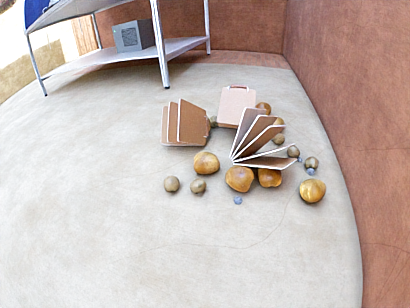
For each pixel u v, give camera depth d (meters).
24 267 0.308
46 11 0.836
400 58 0.197
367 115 0.392
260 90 1.061
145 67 1.710
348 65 0.486
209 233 0.426
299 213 0.442
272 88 1.086
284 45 1.834
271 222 0.433
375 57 0.312
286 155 0.615
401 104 0.233
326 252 0.348
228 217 0.456
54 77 2.458
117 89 1.268
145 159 0.644
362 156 0.413
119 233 0.430
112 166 0.626
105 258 0.376
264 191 0.509
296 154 0.575
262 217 0.447
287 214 0.445
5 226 0.399
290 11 1.385
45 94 1.543
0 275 0.234
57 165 0.649
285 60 1.734
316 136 0.690
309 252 0.358
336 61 0.583
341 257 0.328
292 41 1.409
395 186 0.251
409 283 0.081
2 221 0.412
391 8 0.130
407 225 0.178
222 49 2.159
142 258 0.381
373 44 0.304
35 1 0.868
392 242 0.212
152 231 0.436
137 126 0.820
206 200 0.501
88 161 0.655
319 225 0.406
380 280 0.196
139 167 0.614
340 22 0.479
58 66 3.794
